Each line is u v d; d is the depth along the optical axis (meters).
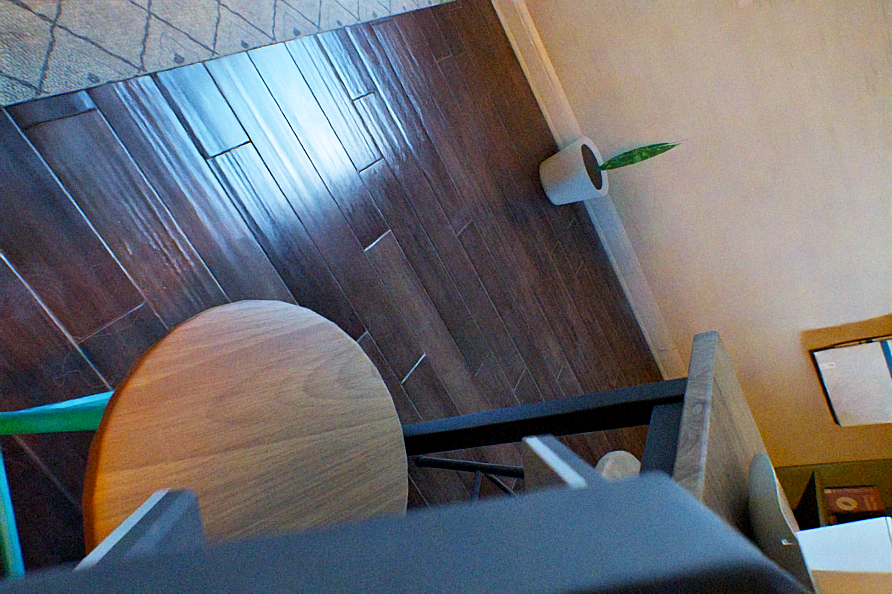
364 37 1.592
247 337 0.521
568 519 0.074
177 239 1.001
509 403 1.713
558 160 2.246
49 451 0.778
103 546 0.106
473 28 2.161
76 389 0.821
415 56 1.781
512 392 1.741
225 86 1.168
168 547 0.115
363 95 1.523
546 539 0.070
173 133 1.047
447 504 1.385
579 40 2.326
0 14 0.865
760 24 2.070
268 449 0.514
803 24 2.023
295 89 1.326
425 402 1.414
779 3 2.021
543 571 0.064
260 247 1.138
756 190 2.338
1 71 0.845
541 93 2.473
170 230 0.995
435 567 0.067
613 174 2.534
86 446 0.813
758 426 2.854
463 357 1.587
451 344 1.558
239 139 1.162
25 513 0.742
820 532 0.624
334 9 1.507
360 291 1.331
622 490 0.080
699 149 2.348
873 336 2.436
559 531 0.072
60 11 0.935
